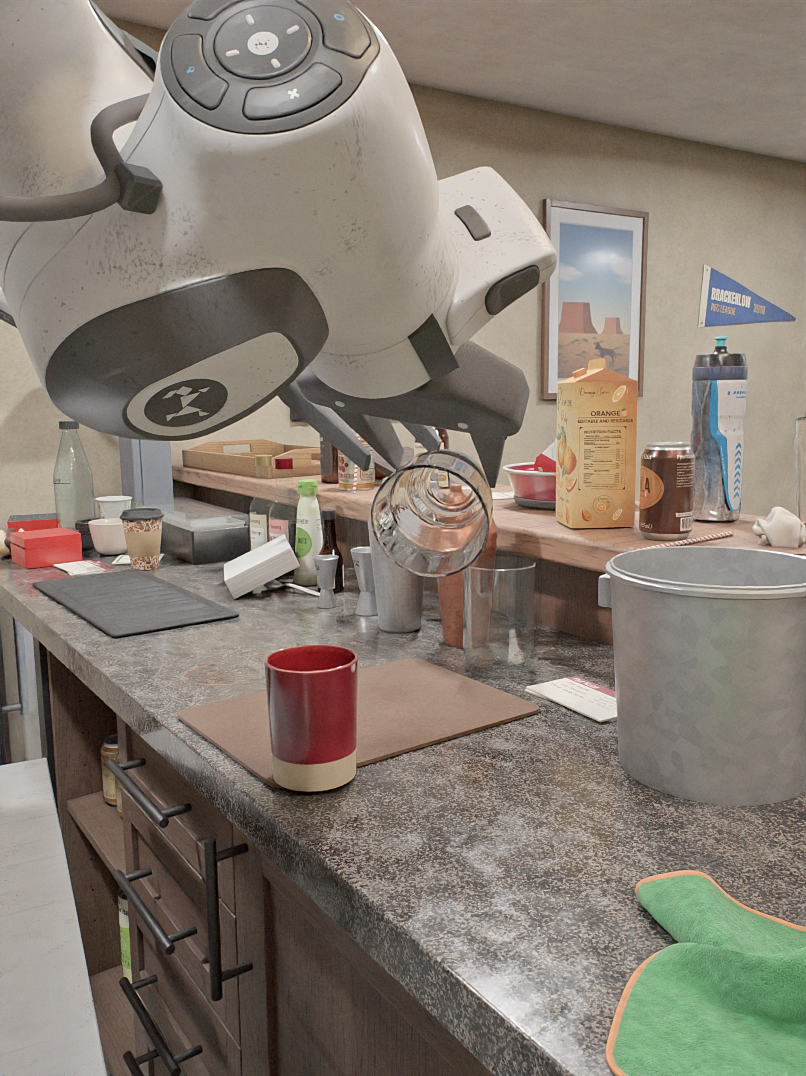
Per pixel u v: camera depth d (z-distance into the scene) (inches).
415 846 27.82
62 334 12.77
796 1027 19.75
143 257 12.39
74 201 11.34
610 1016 20.36
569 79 106.49
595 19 89.45
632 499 49.12
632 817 29.52
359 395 17.55
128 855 50.77
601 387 48.07
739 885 25.54
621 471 48.83
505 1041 20.35
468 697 40.49
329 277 13.60
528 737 36.27
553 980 21.57
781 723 29.83
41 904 33.94
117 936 72.06
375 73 11.78
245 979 37.65
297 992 34.19
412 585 51.38
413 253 14.11
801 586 28.93
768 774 30.14
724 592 28.69
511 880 25.87
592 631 50.01
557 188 121.19
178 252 12.38
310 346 14.21
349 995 30.66
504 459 121.82
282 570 61.00
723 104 117.39
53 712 67.09
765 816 29.54
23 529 82.62
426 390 19.20
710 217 138.76
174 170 11.88
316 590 63.18
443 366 17.08
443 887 25.55
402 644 49.59
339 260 13.31
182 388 13.50
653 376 136.12
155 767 46.20
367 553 55.04
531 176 118.48
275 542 64.91
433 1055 26.57
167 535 77.53
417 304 15.39
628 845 27.75
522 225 17.01
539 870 26.38
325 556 58.83
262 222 12.30
